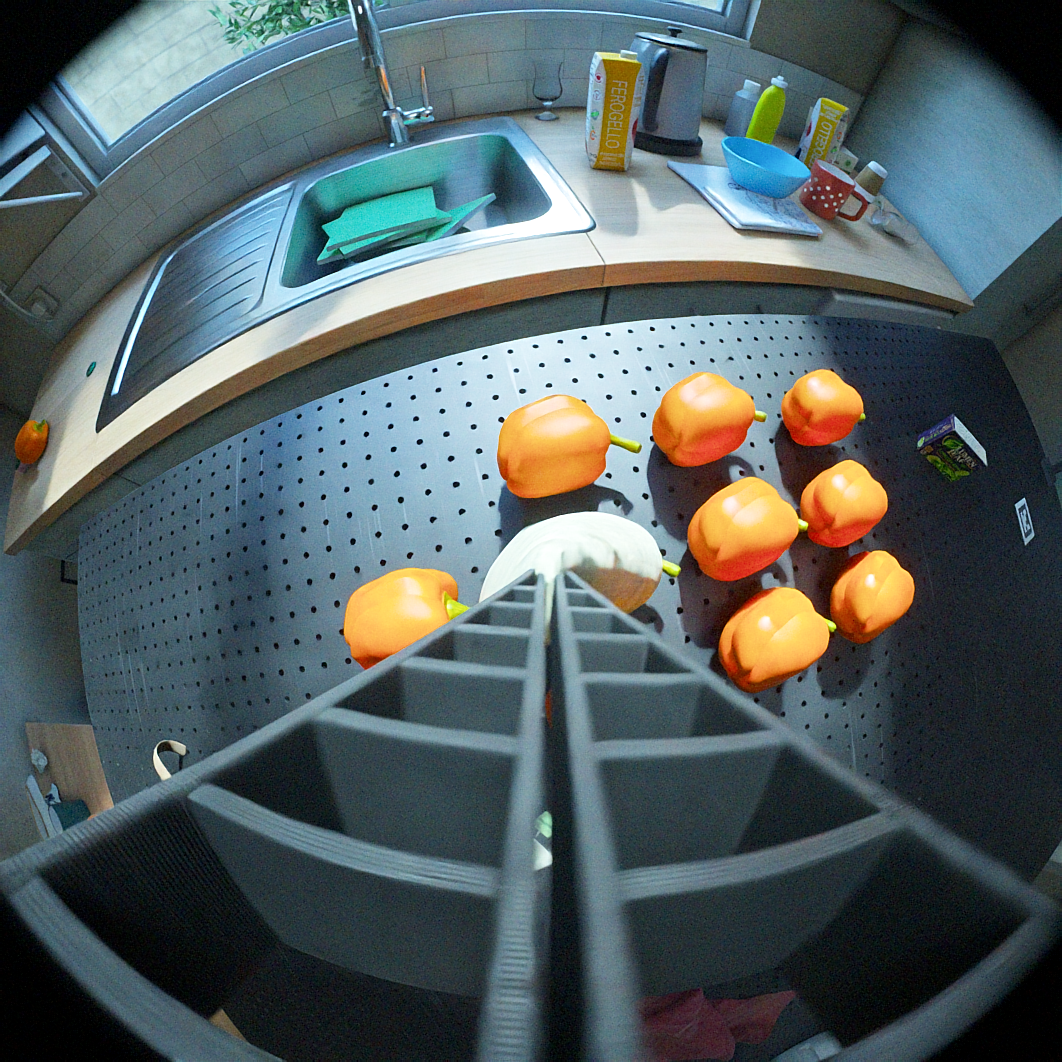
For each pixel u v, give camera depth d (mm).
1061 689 249
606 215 382
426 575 267
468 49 323
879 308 465
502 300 385
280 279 372
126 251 389
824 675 297
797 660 232
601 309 461
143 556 328
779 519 253
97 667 294
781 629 242
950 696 280
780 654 235
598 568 140
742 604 314
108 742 272
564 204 384
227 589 320
